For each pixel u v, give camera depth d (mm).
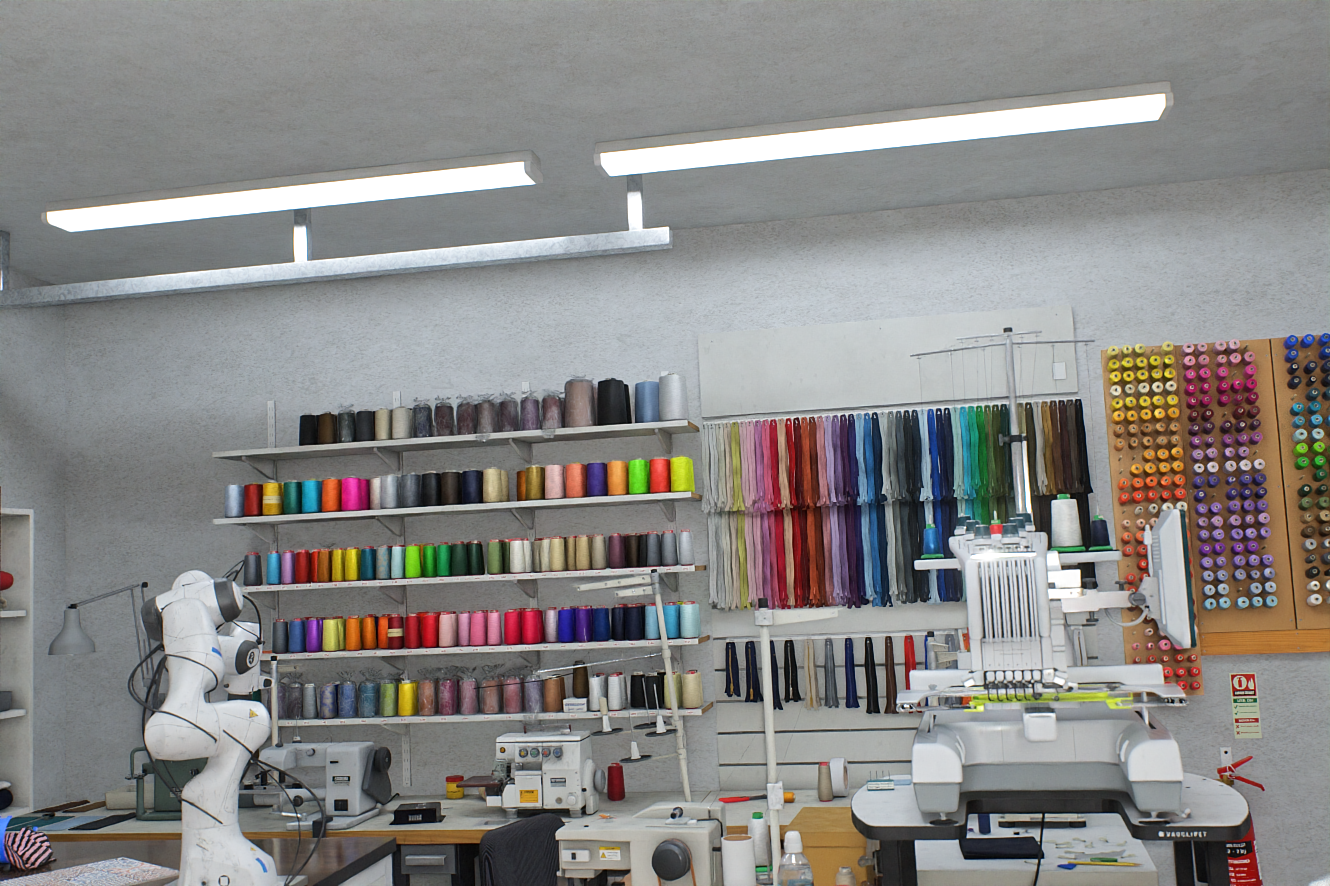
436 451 4654
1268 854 4037
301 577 4448
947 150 3816
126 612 4823
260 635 3329
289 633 4447
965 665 2978
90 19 2689
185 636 2754
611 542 4268
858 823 2615
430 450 4659
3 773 4089
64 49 2830
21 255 4497
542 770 4005
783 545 4362
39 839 3185
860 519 4306
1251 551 4055
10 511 4062
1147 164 4047
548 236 4570
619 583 4182
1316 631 4049
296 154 3584
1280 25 3009
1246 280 4197
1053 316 4281
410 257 3899
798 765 4307
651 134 3556
